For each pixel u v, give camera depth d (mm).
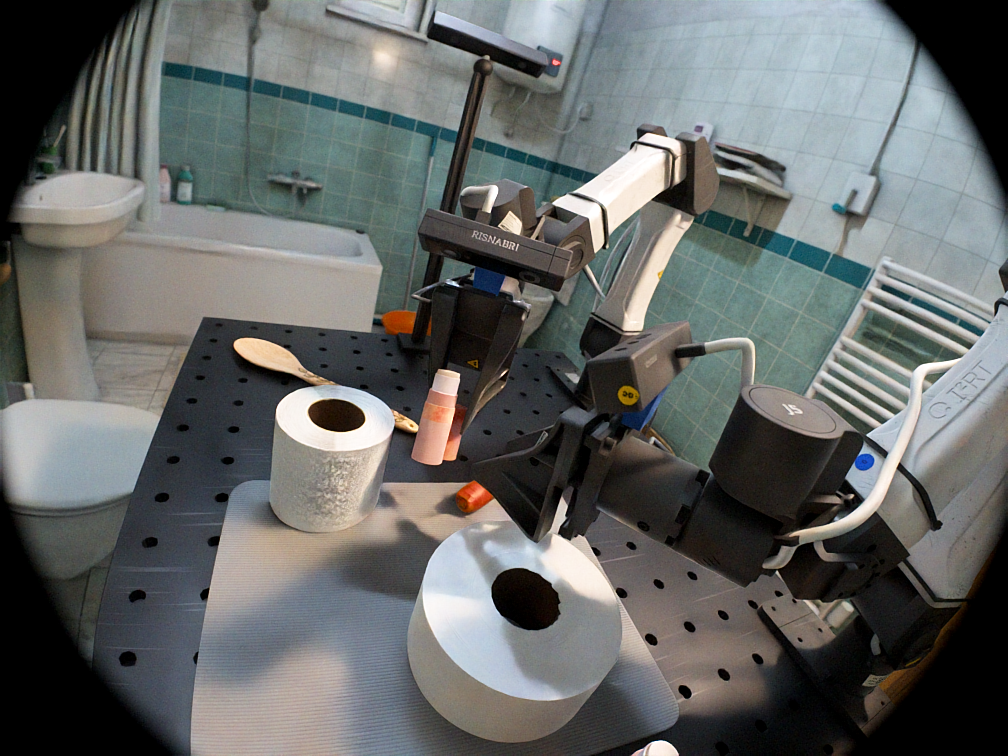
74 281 1332
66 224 1070
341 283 2216
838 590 245
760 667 385
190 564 326
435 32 551
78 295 1381
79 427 896
